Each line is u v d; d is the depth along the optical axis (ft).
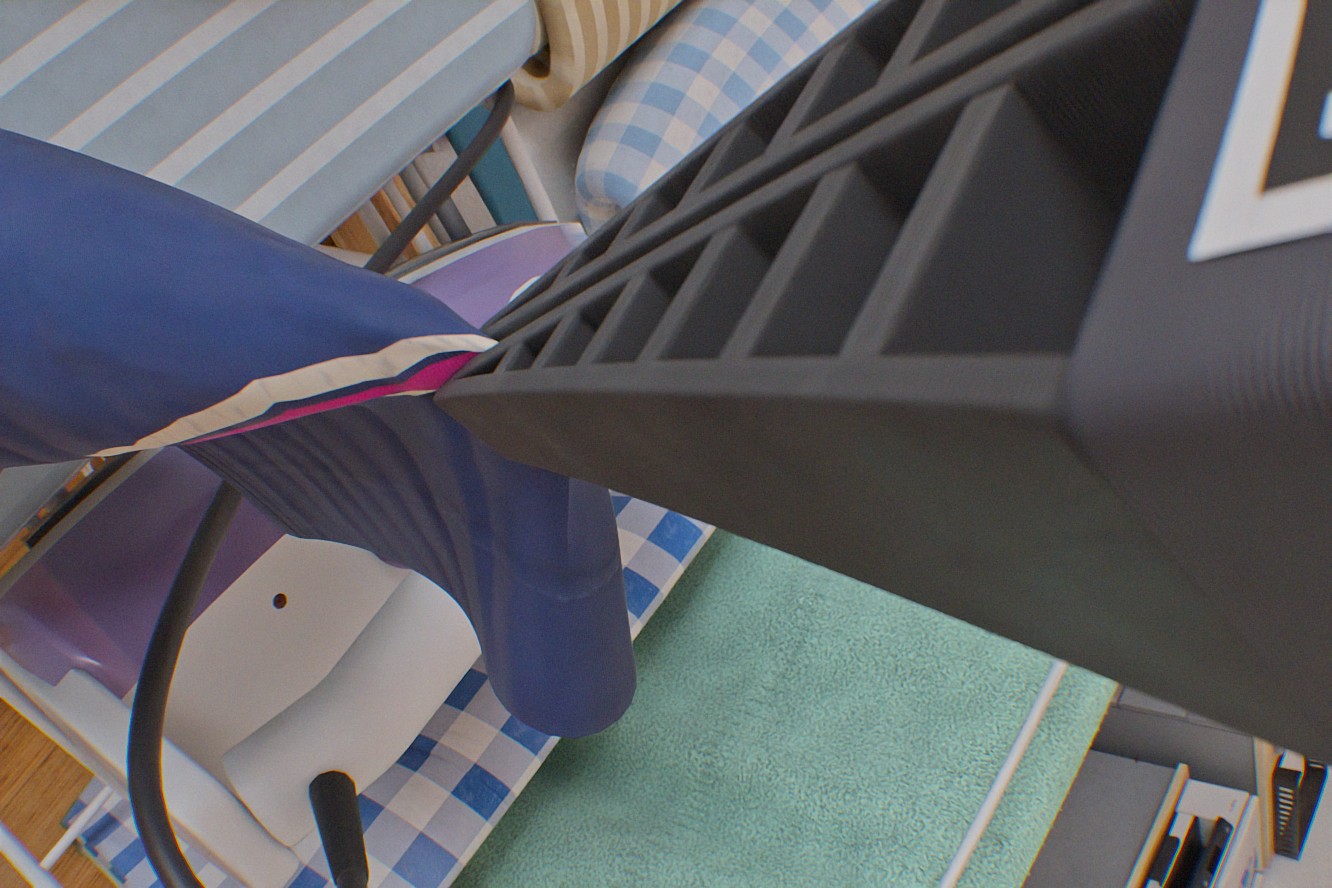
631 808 2.249
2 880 3.816
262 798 0.987
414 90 1.483
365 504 0.619
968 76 0.178
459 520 0.509
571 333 0.300
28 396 0.506
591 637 0.464
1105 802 8.048
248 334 0.424
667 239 0.282
